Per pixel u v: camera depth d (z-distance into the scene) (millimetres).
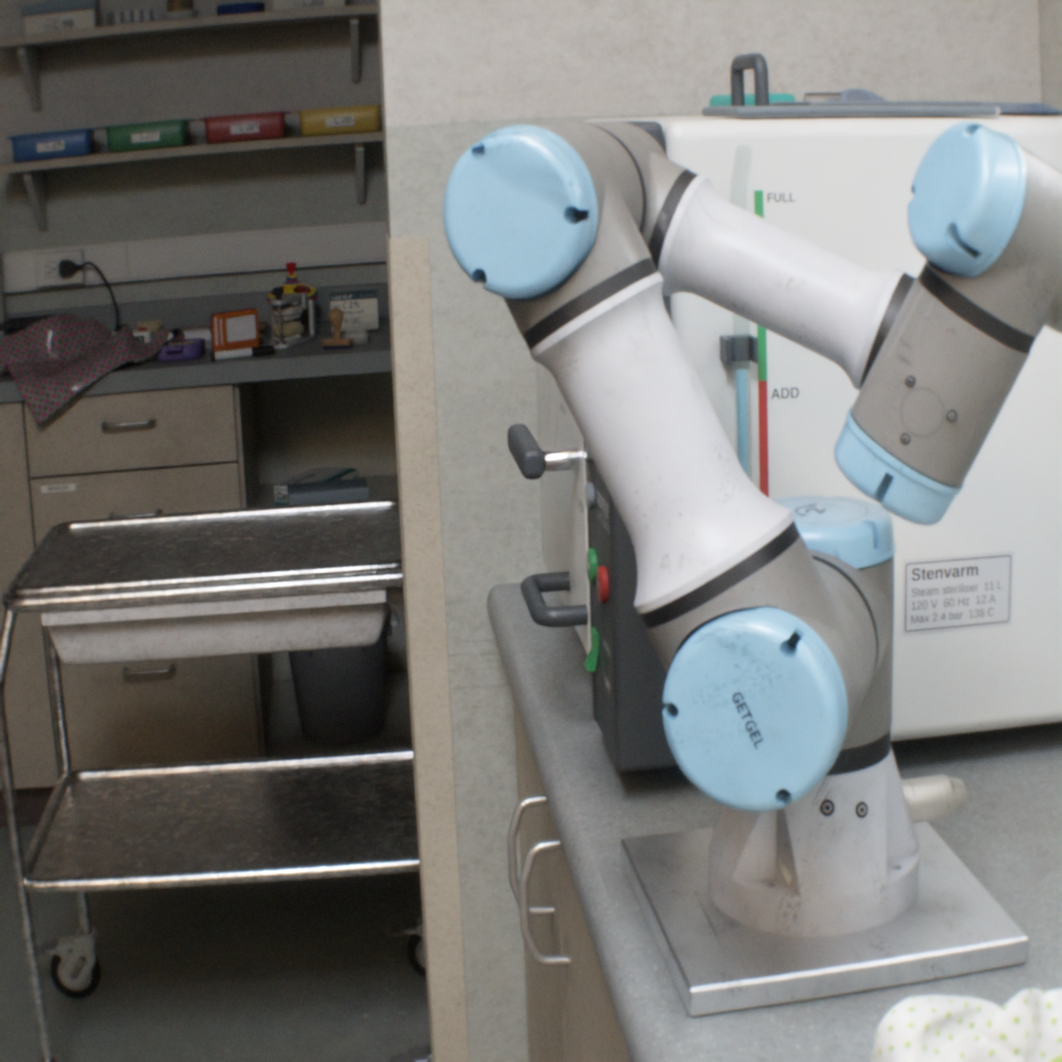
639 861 1039
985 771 1185
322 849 2486
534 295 806
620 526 1125
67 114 3826
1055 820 1093
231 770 2805
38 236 3876
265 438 4022
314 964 2991
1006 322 731
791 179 1091
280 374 3425
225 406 3438
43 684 3509
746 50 1647
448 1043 1826
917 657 1168
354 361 3437
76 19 3610
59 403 3350
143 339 3631
